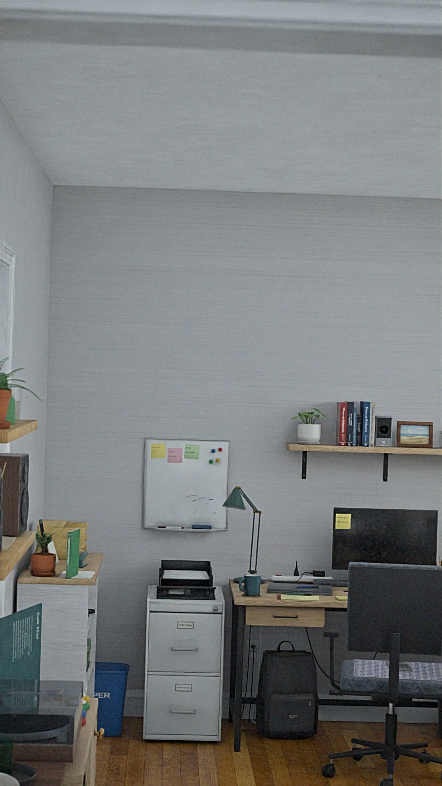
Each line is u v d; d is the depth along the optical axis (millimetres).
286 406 7797
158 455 7763
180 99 5161
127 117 5568
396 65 4481
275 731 7353
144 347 7764
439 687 6574
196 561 7719
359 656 7834
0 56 4530
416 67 4501
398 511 7630
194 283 7768
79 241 7742
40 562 6303
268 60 4466
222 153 6420
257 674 7814
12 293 5698
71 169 7102
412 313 7814
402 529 7632
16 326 6073
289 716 7358
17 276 6052
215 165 6806
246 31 1594
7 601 6050
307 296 7792
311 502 7810
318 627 7823
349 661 7013
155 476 7765
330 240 7791
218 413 7784
